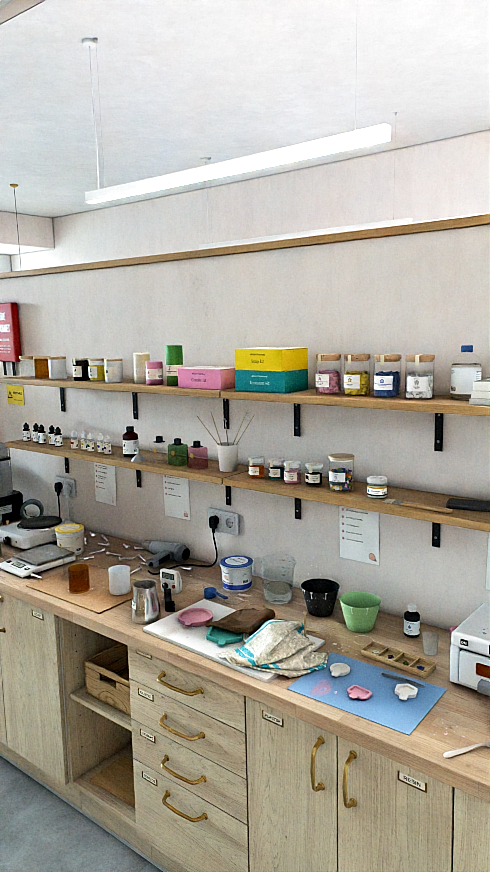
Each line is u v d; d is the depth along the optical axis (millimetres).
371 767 1613
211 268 2465
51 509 3359
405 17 3856
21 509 3292
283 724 1774
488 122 5922
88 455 2747
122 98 5069
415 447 2049
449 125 5970
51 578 2550
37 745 2613
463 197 6361
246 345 2412
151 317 2704
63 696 2483
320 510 2310
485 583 1972
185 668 1934
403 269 1992
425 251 1942
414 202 6668
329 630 2078
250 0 3608
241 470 2396
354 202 7079
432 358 1838
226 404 2507
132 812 2354
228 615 2167
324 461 2270
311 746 1724
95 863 2356
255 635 1936
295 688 1750
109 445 2746
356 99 5208
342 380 2179
